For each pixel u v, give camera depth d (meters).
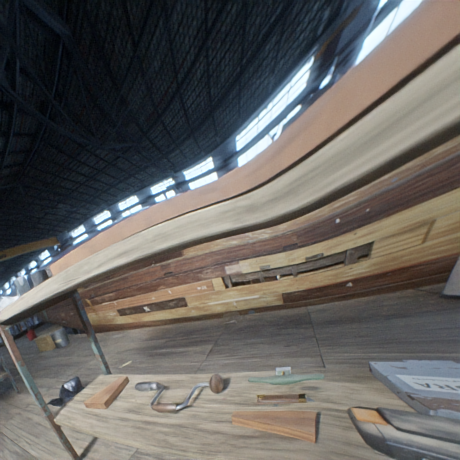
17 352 0.854
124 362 2.064
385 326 1.017
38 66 7.249
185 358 1.682
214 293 2.182
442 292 1.142
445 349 0.817
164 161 11.922
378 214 1.266
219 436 0.529
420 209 1.227
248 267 1.839
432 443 0.303
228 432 0.527
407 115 0.158
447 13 0.163
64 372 2.418
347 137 0.166
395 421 0.319
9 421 1.716
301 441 0.386
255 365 1.210
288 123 2.051
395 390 0.417
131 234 0.358
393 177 1.559
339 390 0.459
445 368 0.429
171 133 9.947
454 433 0.301
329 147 0.170
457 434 0.300
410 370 0.435
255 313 1.952
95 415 0.864
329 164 0.171
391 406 0.401
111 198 16.463
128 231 0.358
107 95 8.253
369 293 1.425
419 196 1.217
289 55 9.033
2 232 17.929
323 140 0.185
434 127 0.156
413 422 0.315
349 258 1.384
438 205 1.212
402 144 0.160
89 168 11.947
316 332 1.186
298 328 1.339
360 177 0.170
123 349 2.418
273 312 1.794
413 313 1.061
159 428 0.662
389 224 1.266
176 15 7.390
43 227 19.437
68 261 0.471
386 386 0.438
